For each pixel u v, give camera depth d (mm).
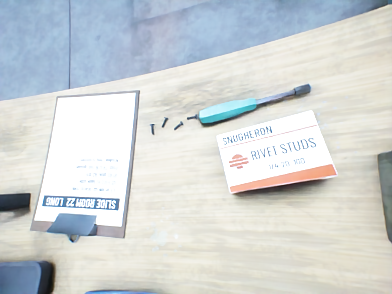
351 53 330
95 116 452
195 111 389
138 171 401
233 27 1358
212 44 1382
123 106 435
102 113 448
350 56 330
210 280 327
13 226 461
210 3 1442
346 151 307
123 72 1563
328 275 288
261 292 306
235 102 341
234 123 362
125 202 393
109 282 376
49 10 1902
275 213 317
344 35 338
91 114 456
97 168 425
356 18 338
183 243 349
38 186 464
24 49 1907
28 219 454
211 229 340
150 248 365
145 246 368
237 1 1383
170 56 1465
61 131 471
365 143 303
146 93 430
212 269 329
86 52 1705
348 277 283
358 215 290
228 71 384
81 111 465
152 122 412
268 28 1287
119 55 1603
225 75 384
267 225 317
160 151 395
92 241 401
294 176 255
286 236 308
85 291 386
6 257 450
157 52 1504
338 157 308
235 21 1362
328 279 288
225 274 323
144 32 1570
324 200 303
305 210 307
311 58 345
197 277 334
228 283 319
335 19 1185
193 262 339
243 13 1355
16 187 481
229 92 375
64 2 1866
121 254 379
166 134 398
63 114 478
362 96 315
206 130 375
